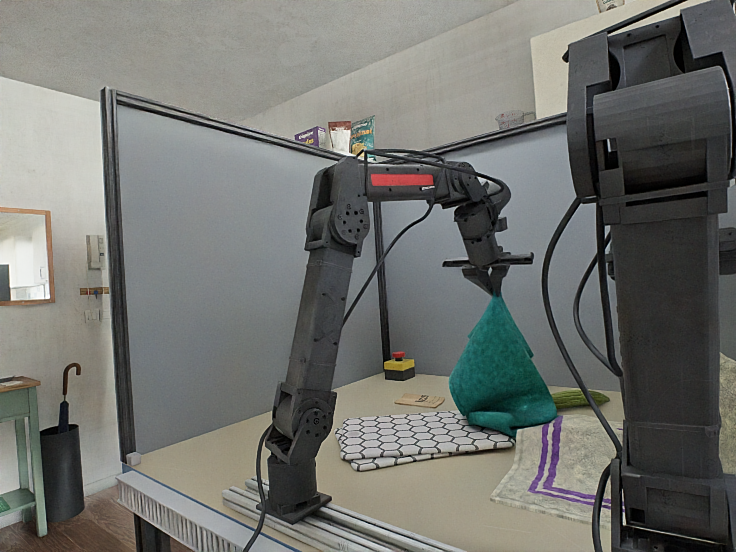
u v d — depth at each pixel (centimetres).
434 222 132.3
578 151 23.8
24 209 243.6
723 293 90.0
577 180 24.6
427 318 134.9
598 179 25.8
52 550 204.5
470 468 67.6
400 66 244.8
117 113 81.6
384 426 85.3
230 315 98.9
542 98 167.8
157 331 85.5
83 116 272.8
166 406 86.0
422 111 237.3
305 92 289.5
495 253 78.5
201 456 79.5
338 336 57.7
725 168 20.7
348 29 219.7
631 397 28.4
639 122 21.9
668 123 21.3
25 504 213.9
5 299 235.0
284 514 52.3
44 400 247.6
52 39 208.7
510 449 73.9
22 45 211.3
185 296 90.6
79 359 263.6
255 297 104.7
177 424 87.5
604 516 51.0
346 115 269.5
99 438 269.6
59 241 258.6
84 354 266.0
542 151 112.1
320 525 50.5
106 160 79.0
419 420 87.5
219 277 97.2
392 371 131.0
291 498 52.7
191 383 90.5
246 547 46.6
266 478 68.7
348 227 57.4
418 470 68.2
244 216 103.5
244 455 78.8
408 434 80.0
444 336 131.4
